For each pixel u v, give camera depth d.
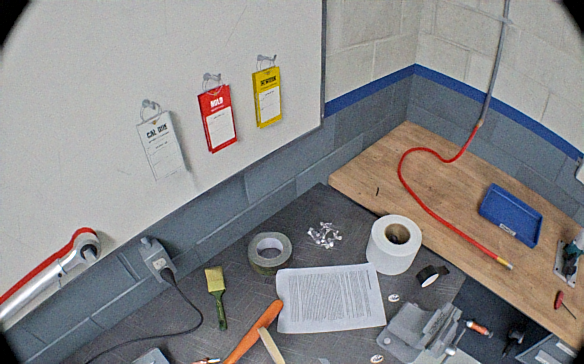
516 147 1.091
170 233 0.743
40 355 0.502
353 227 0.997
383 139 1.371
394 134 1.403
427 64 1.245
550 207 1.014
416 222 1.002
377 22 0.917
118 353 0.646
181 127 0.591
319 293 0.823
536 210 1.008
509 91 0.991
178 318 0.756
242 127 0.719
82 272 0.541
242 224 0.953
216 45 0.545
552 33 0.671
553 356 0.677
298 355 0.687
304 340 0.719
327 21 0.756
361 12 0.831
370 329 0.733
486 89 1.079
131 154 0.530
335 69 0.895
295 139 0.887
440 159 1.234
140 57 0.442
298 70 0.751
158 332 0.716
